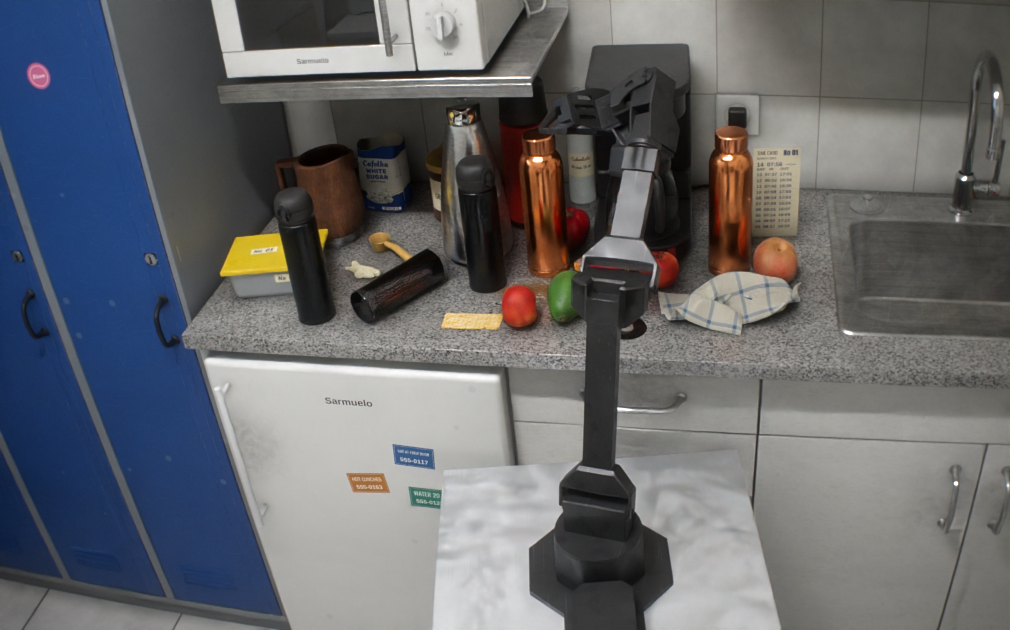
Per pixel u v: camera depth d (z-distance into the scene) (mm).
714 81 1983
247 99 1784
